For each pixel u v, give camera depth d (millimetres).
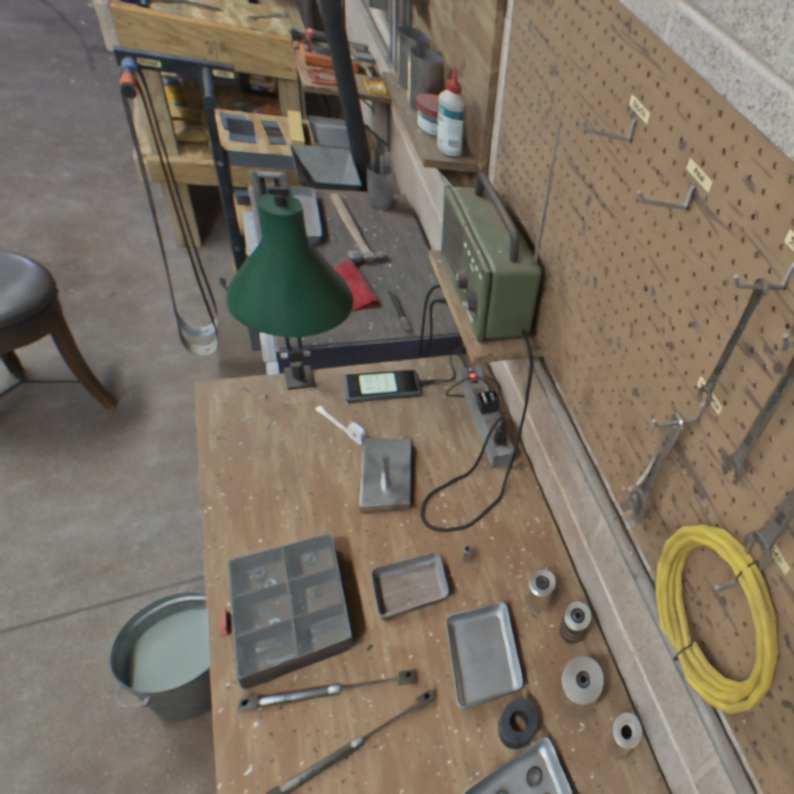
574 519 1121
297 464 1062
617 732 900
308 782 769
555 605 1063
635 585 941
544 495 1246
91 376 1834
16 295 1557
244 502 982
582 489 1066
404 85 1349
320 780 775
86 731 1382
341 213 1633
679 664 802
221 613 862
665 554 710
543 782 867
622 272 792
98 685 1445
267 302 714
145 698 1310
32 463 1724
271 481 1023
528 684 953
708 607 734
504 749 878
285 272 714
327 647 849
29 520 1625
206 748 1440
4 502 1632
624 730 938
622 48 720
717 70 613
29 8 3263
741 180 574
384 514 1059
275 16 2256
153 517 1745
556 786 869
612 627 1039
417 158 1748
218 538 929
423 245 1707
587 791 881
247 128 1852
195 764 1413
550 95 898
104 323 2118
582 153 839
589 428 950
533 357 1111
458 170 1227
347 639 865
